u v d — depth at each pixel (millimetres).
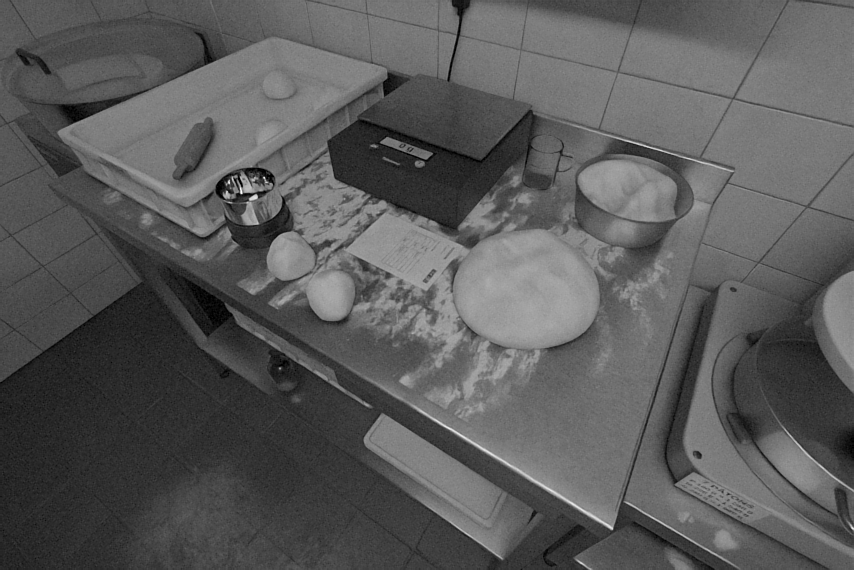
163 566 1199
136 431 1451
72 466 1377
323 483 1340
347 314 665
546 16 819
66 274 1609
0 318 1488
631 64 794
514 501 1104
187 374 1592
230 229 767
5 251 1420
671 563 1048
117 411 1497
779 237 852
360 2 1017
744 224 871
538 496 536
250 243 764
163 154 960
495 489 1095
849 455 667
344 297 650
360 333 657
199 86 1052
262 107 1099
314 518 1276
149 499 1312
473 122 853
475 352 634
